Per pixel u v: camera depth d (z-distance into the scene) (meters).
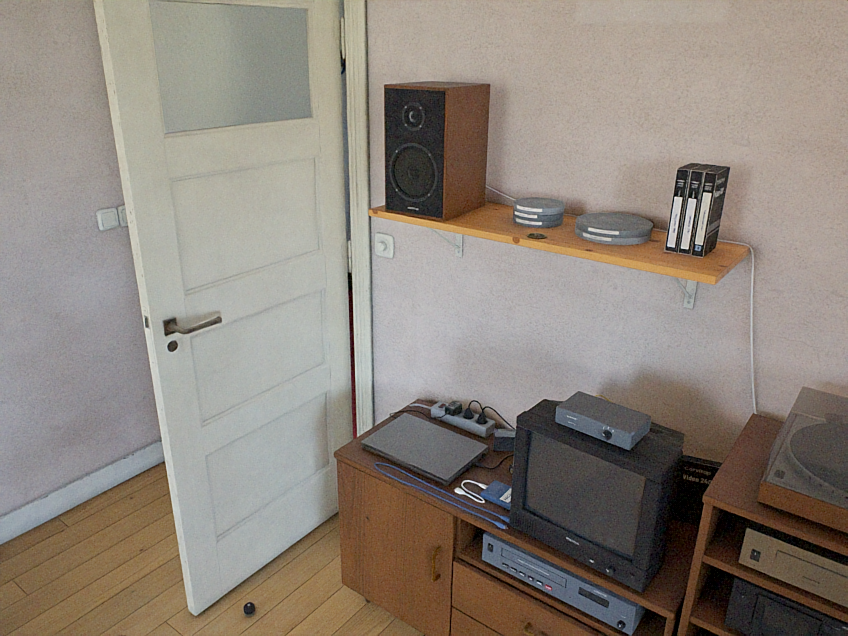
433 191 1.797
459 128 1.772
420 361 2.412
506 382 2.206
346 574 2.275
